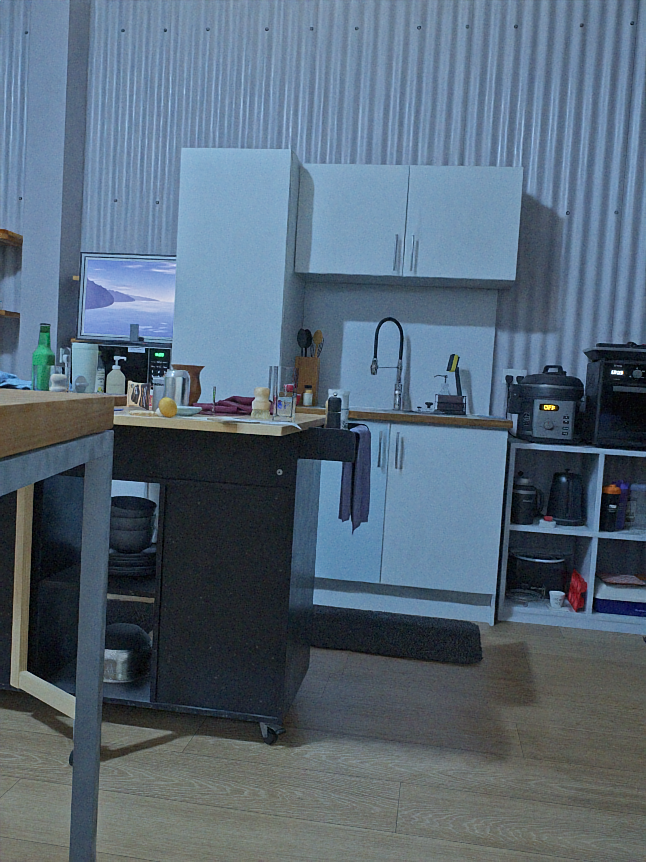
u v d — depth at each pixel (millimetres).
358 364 3845
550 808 1886
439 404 3616
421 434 3330
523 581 3590
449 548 3336
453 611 3412
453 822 1800
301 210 3541
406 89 3770
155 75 3958
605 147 3627
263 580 2084
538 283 3719
